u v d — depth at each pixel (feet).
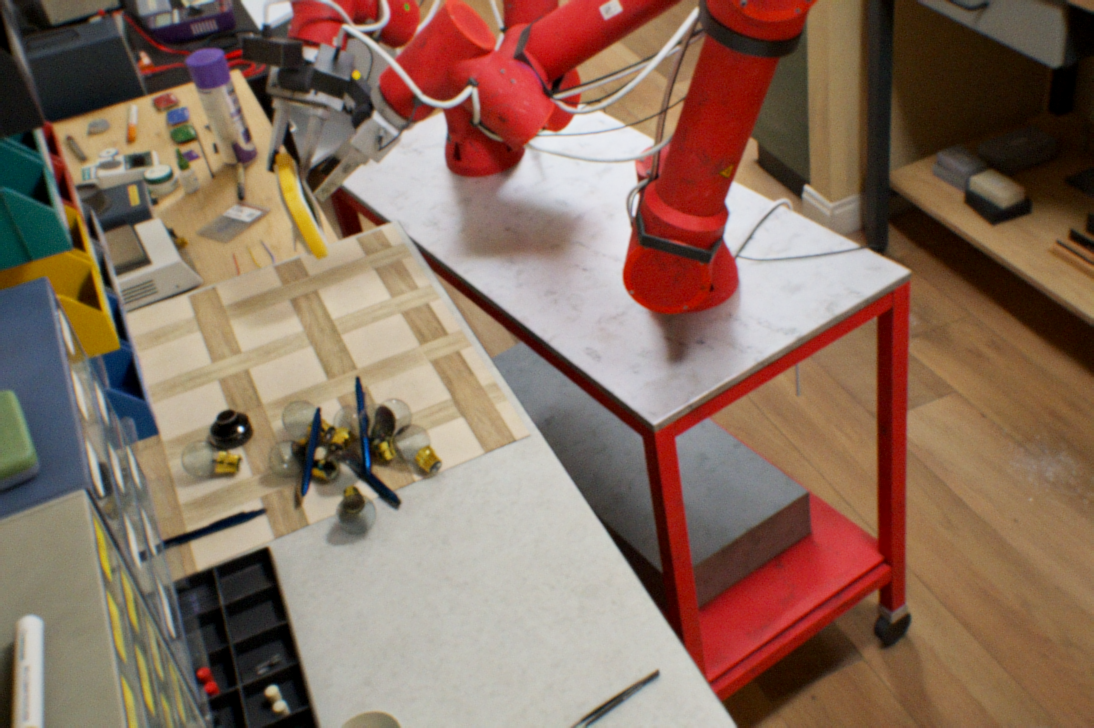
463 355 5.568
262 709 4.245
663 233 5.351
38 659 2.458
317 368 5.662
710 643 6.951
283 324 5.974
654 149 5.352
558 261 6.602
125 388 4.617
